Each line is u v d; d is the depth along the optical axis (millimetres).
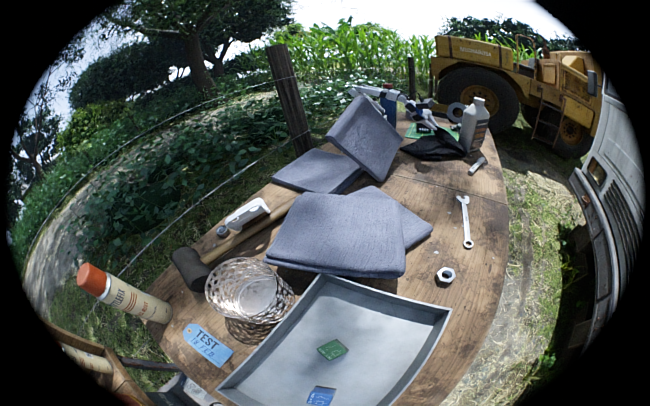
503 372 318
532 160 1833
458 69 1817
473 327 195
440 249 333
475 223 362
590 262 443
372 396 132
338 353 182
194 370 164
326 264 272
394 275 263
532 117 2217
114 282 170
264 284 324
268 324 257
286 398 137
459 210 399
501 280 246
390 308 260
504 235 319
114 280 174
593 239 402
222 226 433
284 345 225
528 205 1276
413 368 152
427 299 261
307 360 201
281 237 321
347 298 286
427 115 533
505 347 478
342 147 422
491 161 538
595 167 479
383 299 268
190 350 202
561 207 1124
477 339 174
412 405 100
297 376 176
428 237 360
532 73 1405
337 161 587
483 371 402
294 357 206
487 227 346
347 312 266
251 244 402
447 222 380
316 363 196
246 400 117
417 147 632
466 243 330
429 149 610
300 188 513
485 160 546
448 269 282
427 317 233
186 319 258
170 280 332
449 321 219
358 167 548
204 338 228
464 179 481
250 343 229
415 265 317
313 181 521
